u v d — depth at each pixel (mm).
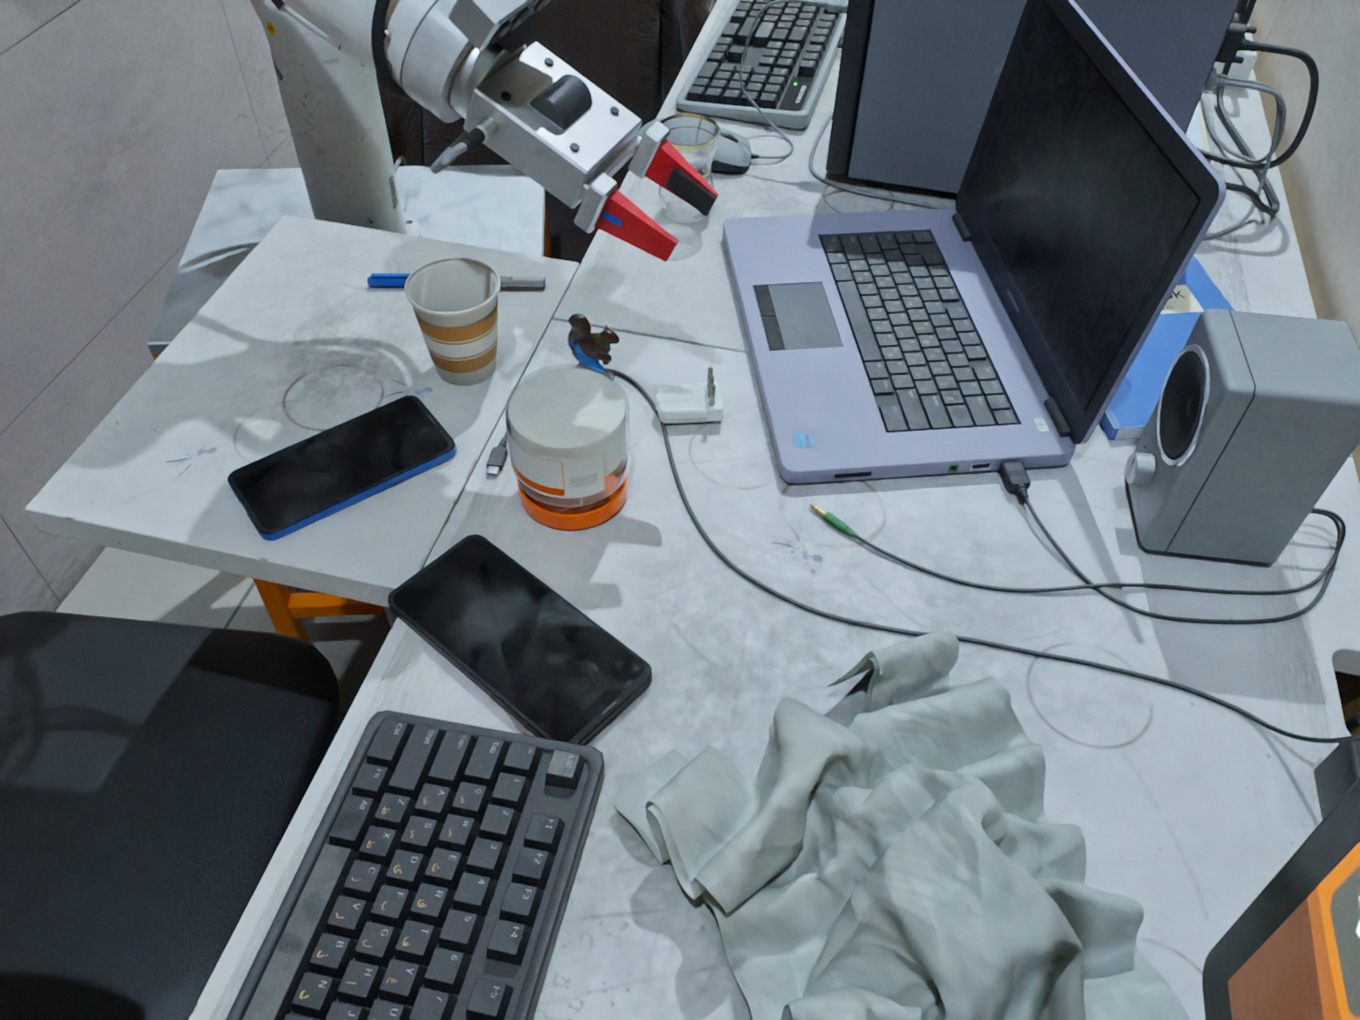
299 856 564
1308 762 615
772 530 723
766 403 787
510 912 522
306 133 1059
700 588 689
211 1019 509
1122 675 652
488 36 567
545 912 532
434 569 682
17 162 1354
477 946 521
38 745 957
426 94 627
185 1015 823
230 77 1740
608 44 1286
